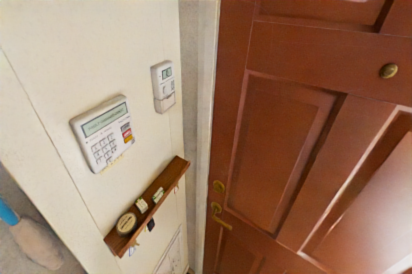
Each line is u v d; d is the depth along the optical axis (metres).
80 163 0.383
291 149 0.546
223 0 0.463
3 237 0.582
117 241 0.500
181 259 1.248
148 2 0.433
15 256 0.628
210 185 0.849
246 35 0.470
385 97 0.375
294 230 0.683
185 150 0.833
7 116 0.260
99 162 0.394
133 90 0.463
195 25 0.534
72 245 0.420
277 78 0.480
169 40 0.539
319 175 0.531
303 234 0.667
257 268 0.968
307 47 0.410
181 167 0.722
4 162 0.271
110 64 0.386
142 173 0.593
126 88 0.441
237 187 0.756
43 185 0.328
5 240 0.589
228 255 1.066
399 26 0.323
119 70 0.410
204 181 0.842
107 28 0.359
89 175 0.411
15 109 0.266
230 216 0.873
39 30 0.267
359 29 0.355
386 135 0.410
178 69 0.622
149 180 0.642
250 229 0.831
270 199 0.683
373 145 0.432
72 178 0.376
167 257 0.986
